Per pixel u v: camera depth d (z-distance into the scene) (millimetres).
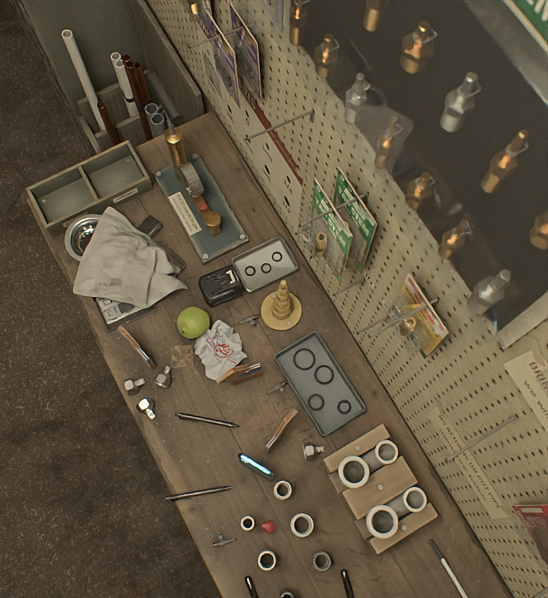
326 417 1427
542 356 725
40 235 2546
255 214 1577
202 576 2178
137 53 2020
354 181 982
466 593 1326
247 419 1426
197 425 1420
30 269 2502
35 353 2401
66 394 2357
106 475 2273
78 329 2432
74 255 1461
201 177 1592
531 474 906
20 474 2269
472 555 1348
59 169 2635
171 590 2163
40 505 2239
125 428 2323
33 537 2207
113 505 2243
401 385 1261
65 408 2341
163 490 2260
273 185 1412
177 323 1443
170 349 1471
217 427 1420
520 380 800
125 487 2261
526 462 902
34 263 2510
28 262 2510
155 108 1729
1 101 2728
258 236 1560
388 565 1340
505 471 987
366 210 933
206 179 1591
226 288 1460
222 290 1458
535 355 737
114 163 1605
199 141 1637
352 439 1417
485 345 843
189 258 1540
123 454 2295
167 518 2232
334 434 1419
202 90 1694
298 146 1140
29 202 1577
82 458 2289
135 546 2203
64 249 1541
